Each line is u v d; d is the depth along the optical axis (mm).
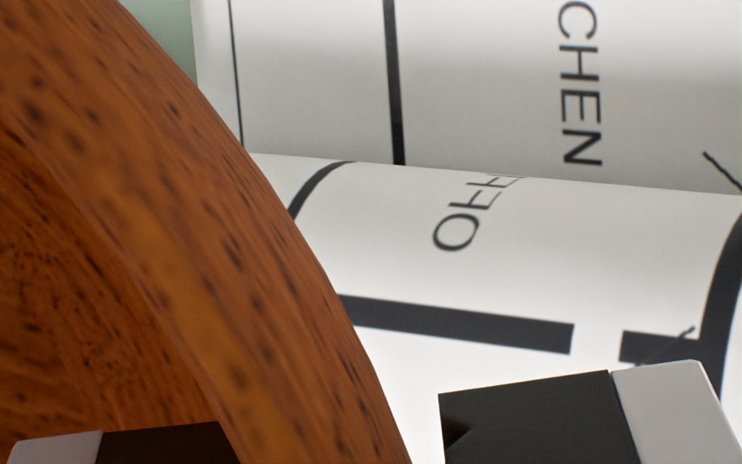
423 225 435
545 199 431
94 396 134
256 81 510
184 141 84
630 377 103
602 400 101
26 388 136
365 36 489
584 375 105
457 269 424
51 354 135
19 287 134
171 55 521
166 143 82
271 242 86
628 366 400
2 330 136
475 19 472
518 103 473
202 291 78
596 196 429
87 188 77
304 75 502
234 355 78
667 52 449
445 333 421
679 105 452
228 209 84
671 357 396
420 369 424
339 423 83
